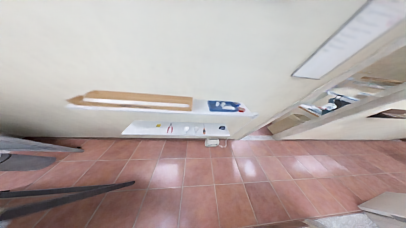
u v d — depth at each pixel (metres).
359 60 0.415
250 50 0.365
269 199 0.942
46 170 0.924
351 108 0.892
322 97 2.893
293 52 0.377
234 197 0.922
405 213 0.792
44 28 0.290
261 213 0.847
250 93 0.582
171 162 1.138
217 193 0.932
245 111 0.545
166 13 0.271
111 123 0.886
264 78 0.485
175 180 0.984
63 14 0.266
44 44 0.326
